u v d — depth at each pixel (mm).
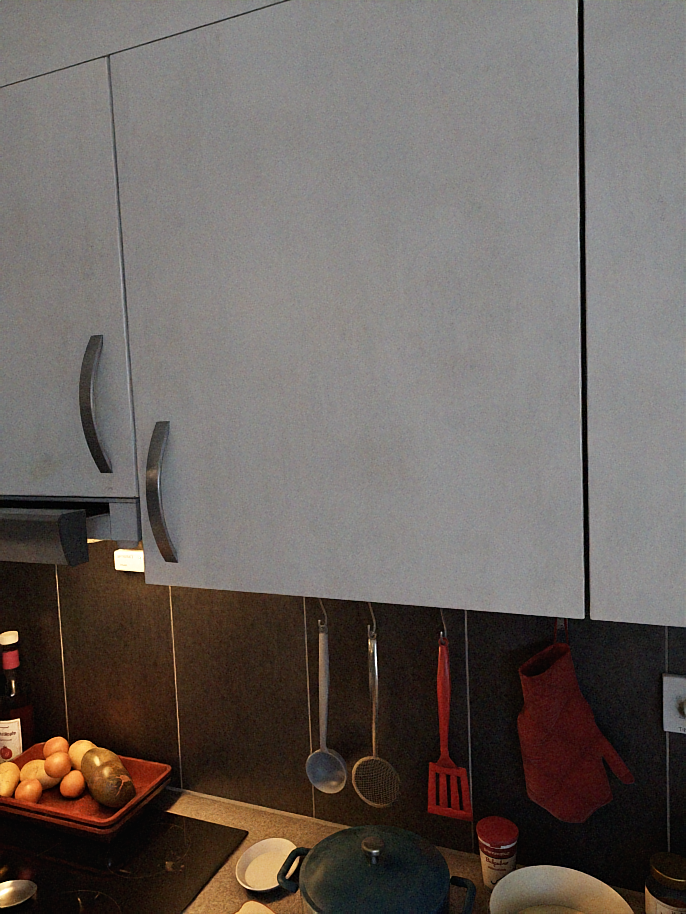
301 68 804
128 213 920
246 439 879
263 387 863
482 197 736
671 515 691
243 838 1233
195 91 863
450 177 748
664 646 1015
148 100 891
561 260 711
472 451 765
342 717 1239
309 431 843
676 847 1034
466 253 748
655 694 1026
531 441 739
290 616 1263
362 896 923
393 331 789
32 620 1525
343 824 1258
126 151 912
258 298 854
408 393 788
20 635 1544
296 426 849
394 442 800
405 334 783
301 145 813
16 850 1226
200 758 1375
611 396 703
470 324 753
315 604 1240
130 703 1434
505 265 733
